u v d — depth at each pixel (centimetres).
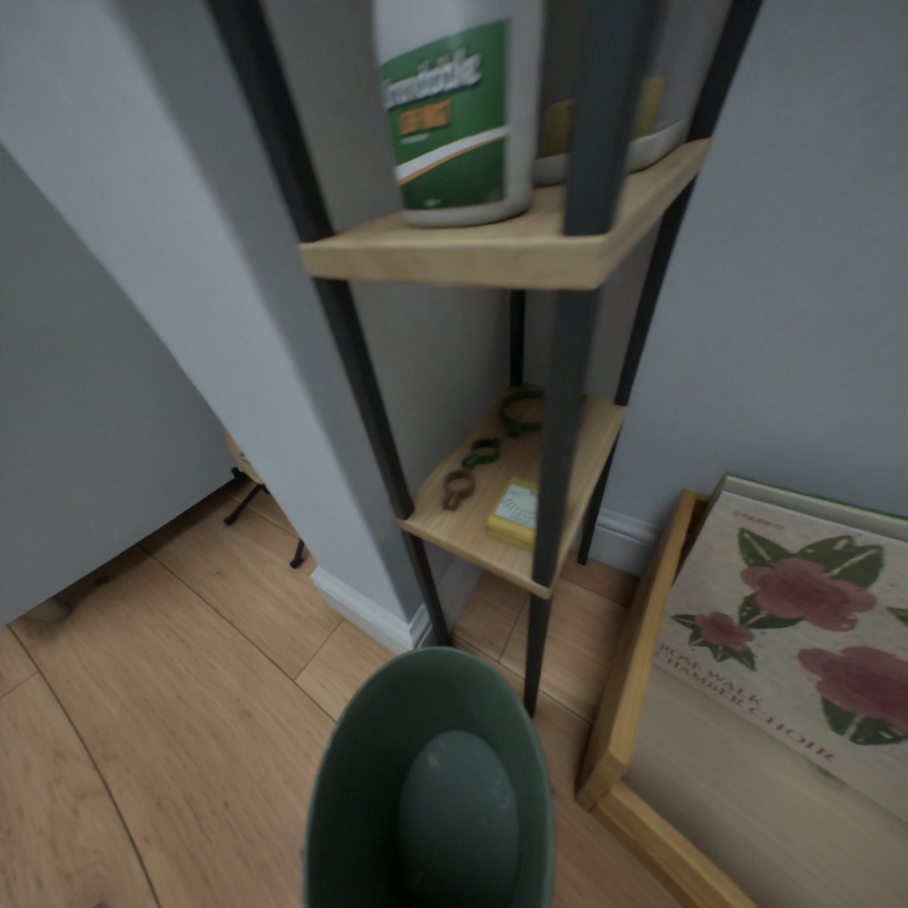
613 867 42.6
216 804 50.7
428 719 47.2
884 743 41.6
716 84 27.2
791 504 38.7
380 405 26.3
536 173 24.2
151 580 79.8
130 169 20.1
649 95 22.9
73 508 69.9
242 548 83.1
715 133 31.1
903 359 33.7
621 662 41.4
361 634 64.1
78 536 71.7
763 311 35.7
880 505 41.2
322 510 39.8
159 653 67.1
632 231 14.7
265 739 54.8
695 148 25.1
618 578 66.2
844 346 34.7
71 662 68.8
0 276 57.7
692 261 36.0
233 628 68.5
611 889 41.7
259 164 19.4
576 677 55.2
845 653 40.0
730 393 41.1
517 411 46.2
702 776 46.0
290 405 27.6
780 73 28.6
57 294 61.6
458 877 42.8
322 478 33.6
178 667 64.7
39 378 62.4
